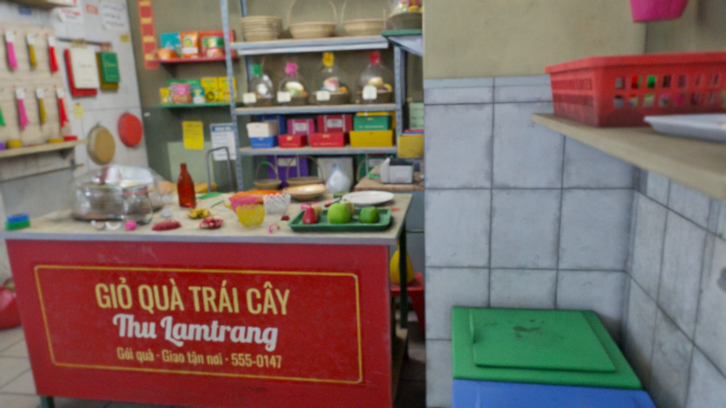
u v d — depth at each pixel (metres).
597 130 0.843
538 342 1.338
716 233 0.989
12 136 3.171
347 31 3.830
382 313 1.778
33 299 1.999
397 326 2.496
